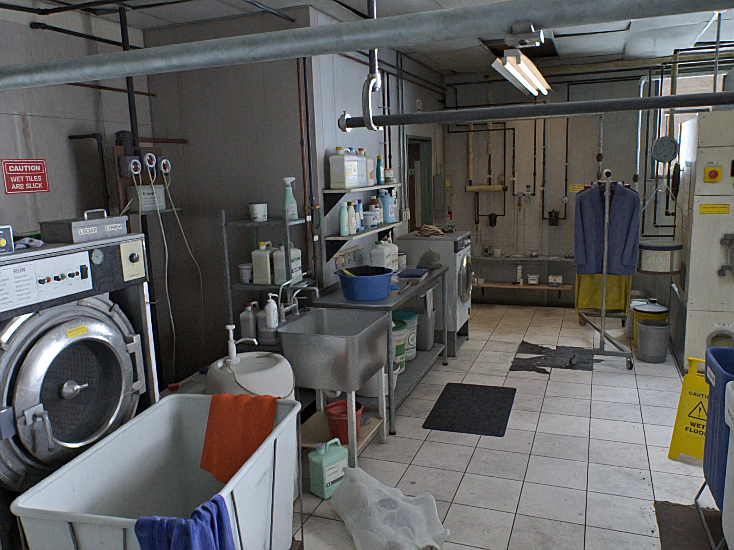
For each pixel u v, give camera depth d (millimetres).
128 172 3721
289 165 4193
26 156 3564
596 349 5604
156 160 3964
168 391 3950
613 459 3534
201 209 4522
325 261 4291
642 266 4946
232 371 2987
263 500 2166
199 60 787
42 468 2176
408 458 3635
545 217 7103
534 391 4620
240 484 1949
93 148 4031
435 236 5454
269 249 4089
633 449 3646
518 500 3144
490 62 6386
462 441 3832
